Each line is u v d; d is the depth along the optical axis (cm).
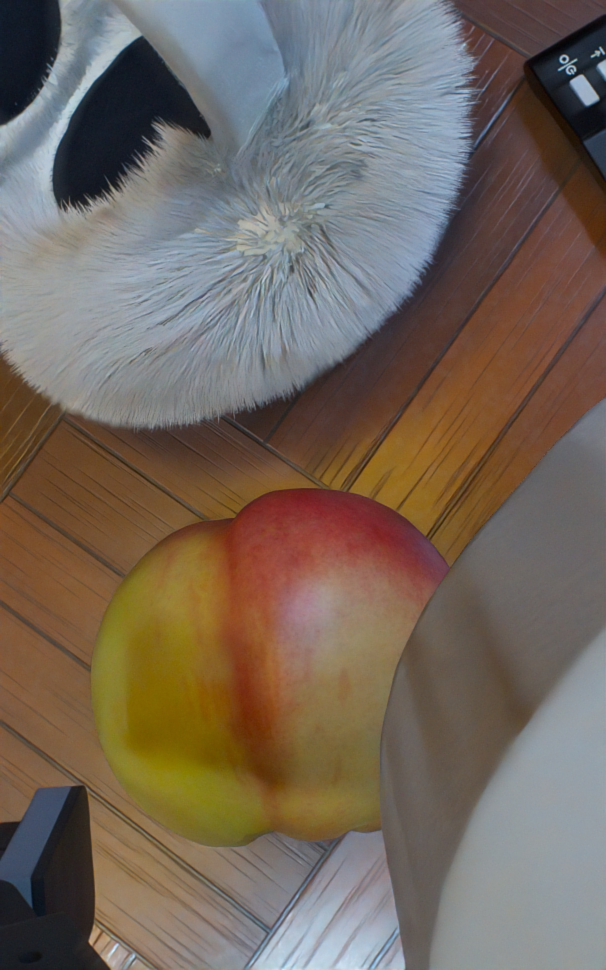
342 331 29.6
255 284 28.7
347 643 27.5
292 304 28.6
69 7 33.6
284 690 26.9
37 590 36.3
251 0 25.1
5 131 33.6
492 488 35.1
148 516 36.2
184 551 29.7
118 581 36.0
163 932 34.8
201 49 24.4
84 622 36.0
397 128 28.3
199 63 24.6
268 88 27.3
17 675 36.1
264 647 27.1
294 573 27.7
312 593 27.6
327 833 28.7
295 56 27.5
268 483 35.9
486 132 36.3
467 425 35.4
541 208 35.9
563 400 35.2
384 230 28.3
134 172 30.6
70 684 35.9
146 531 36.1
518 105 36.3
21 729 35.9
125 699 29.1
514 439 35.2
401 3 29.4
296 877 34.5
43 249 30.5
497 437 35.3
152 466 36.3
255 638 27.2
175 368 29.5
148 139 30.9
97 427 36.6
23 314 32.2
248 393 30.0
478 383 35.5
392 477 35.5
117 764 30.1
